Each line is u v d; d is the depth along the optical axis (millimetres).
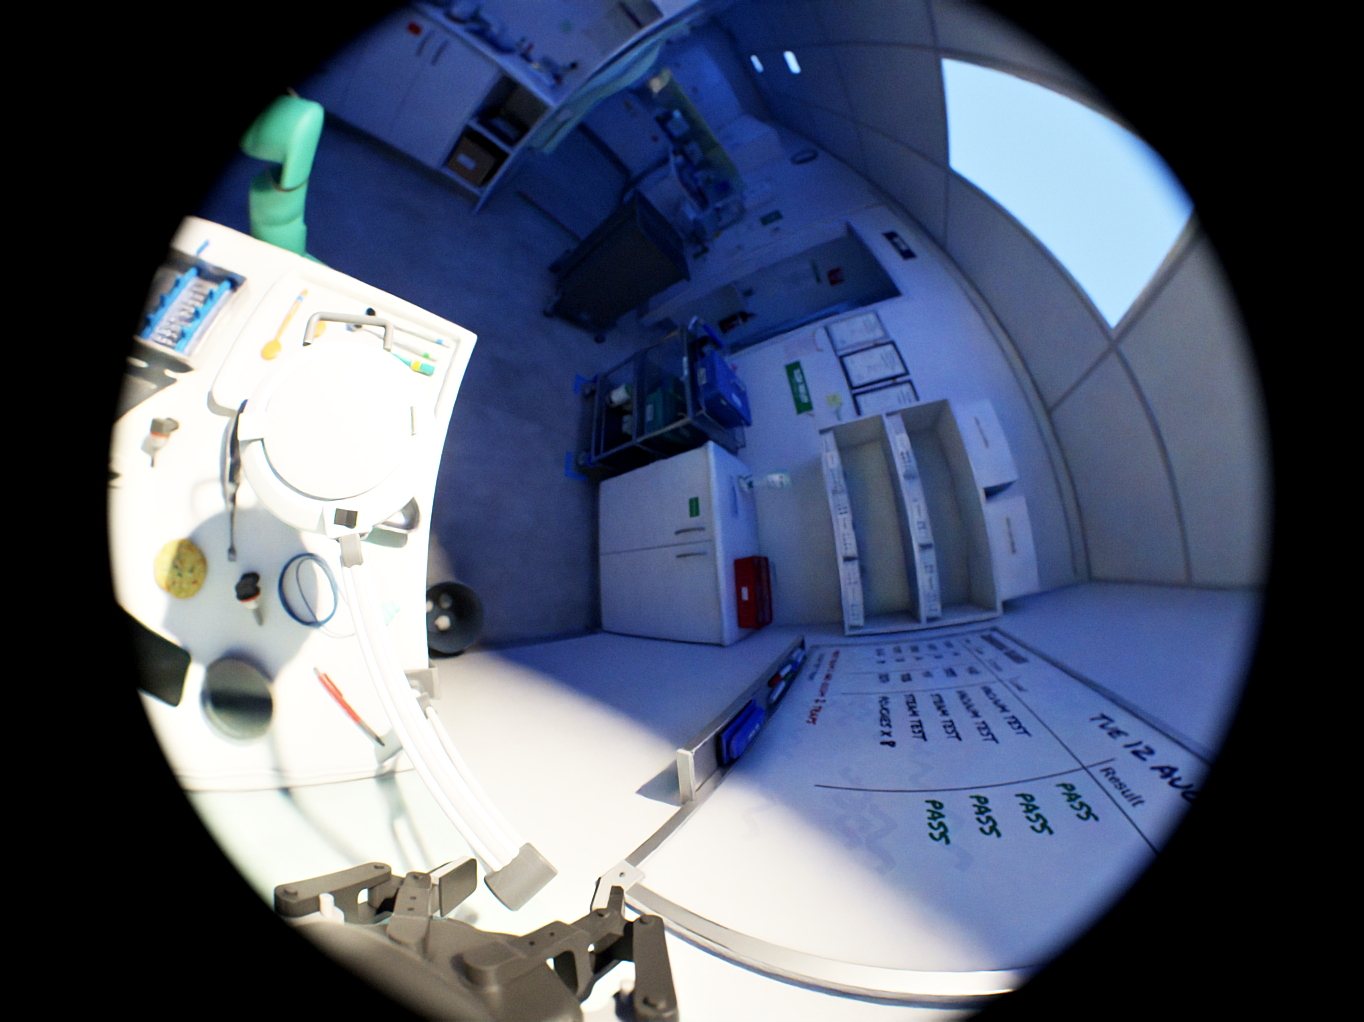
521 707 490
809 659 737
